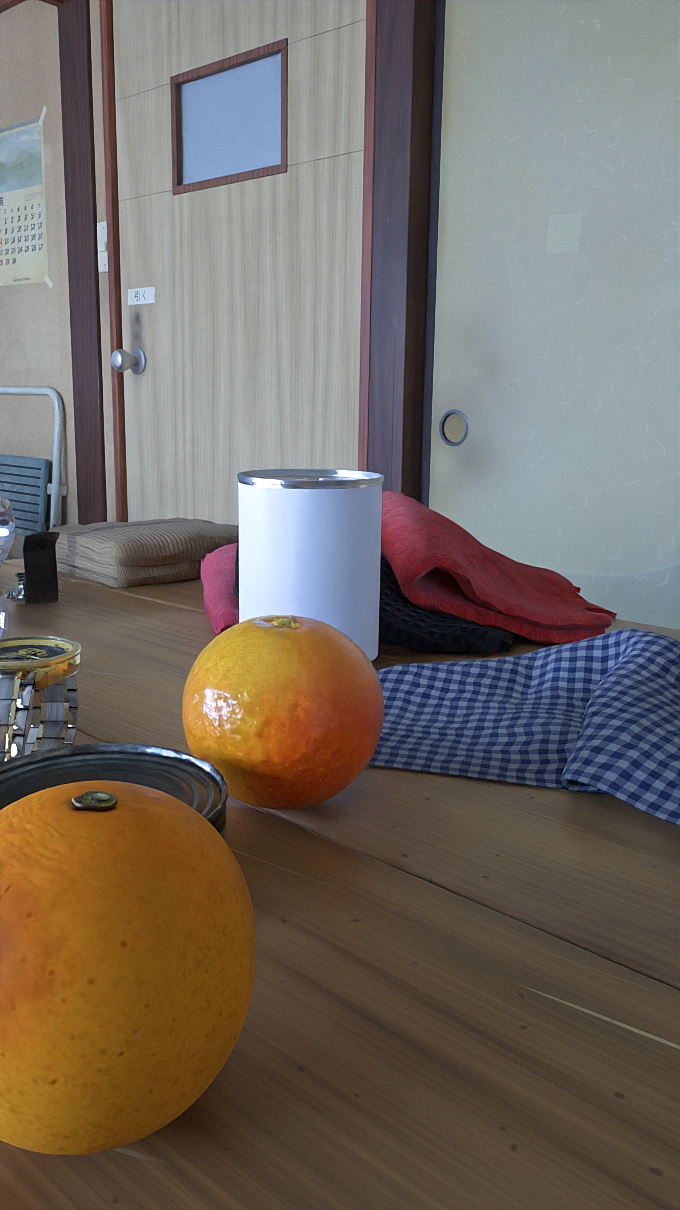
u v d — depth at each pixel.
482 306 1.695
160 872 0.185
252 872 0.315
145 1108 0.179
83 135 2.309
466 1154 0.199
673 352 1.478
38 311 2.569
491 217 1.659
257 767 0.332
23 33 2.438
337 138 1.809
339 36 1.772
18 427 2.721
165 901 0.182
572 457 1.618
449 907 0.295
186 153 2.118
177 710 0.476
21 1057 0.170
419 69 1.669
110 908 0.177
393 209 1.725
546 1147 0.201
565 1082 0.220
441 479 1.808
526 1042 0.234
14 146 2.534
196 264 2.124
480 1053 0.229
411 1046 0.231
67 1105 0.173
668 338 1.480
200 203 2.088
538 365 1.637
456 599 0.598
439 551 0.586
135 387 2.335
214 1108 0.210
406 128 1.682
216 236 2.069
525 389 1.661
